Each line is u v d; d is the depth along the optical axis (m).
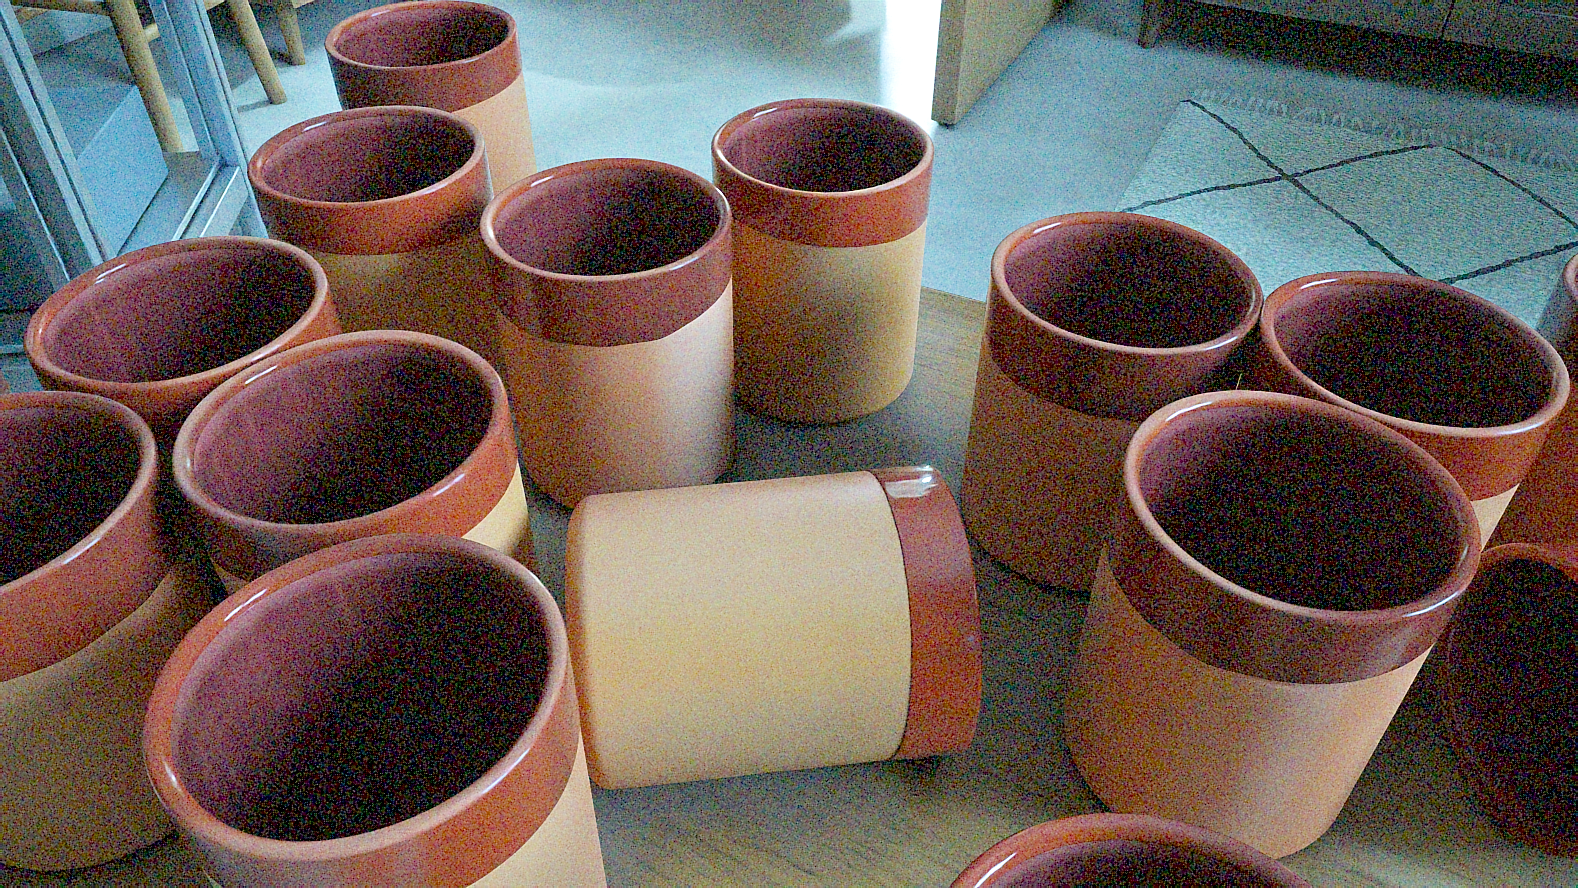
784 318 0.421
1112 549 0.286
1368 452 0.296
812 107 0.447
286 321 0.376
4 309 1.049
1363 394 0.376
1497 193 1.554
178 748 0.223
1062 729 0.346
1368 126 1.736
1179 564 0.257
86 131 1.110
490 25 0.524
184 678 0.231
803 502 0.303
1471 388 0.350
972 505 0.397
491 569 0.255
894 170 0.447
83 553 0.257
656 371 0.371
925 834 0.318
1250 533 0.330
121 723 0.283
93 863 0.303
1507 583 0.331
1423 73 1.896
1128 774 0.304
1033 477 0.362
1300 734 0.269
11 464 0.308
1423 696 0.356
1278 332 0.352
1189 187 1.558
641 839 0.316
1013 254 0.367
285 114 1.735
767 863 0.311
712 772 0.300
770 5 2.116
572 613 0.283
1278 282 1.374
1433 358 0.357
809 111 0.448
